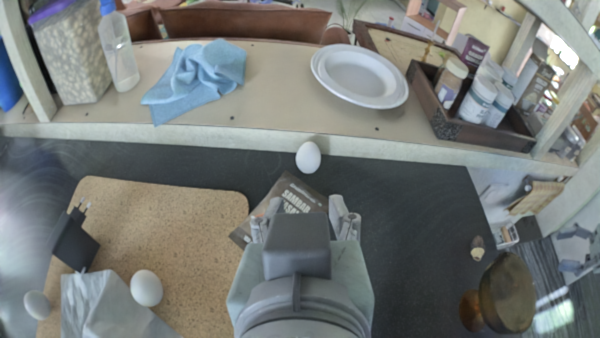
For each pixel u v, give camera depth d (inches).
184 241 12.30
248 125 15.88
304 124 16.74
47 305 6.63
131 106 15.34
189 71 16.70
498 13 109.76
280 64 20.97
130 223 12.04
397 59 46.56
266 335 3.06
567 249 48.17
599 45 9.79
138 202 12.97
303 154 15.40
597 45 9.96
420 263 13.95
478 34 122.63
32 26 9.20
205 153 16.40
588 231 9.19
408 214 16.05
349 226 7.27
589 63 10.69
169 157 15.64
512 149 19.71
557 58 153.08
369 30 55.24
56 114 13.44
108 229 11.38
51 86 13.68
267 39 29.98
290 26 30.86
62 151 13.67
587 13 7.82
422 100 20.58
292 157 17.44
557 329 36.67
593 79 11.72
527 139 18.68
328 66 20.62
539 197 26.25
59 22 9.12
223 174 15.65
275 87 18.78
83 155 14.04
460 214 16.69
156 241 11.87
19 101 13.28
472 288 13.11
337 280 4.35
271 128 16.04
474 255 13.93
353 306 3.78
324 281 3.99
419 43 55.99
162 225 12.53
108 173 13.76
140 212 12.62
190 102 16.34
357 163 18.07
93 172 13.47
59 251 7.16
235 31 30.29
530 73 21.80
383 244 14.46
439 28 111.73
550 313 40.04
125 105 15.31
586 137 50.43
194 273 11.40
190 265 11.60
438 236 15.29
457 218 16.43
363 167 17.94
